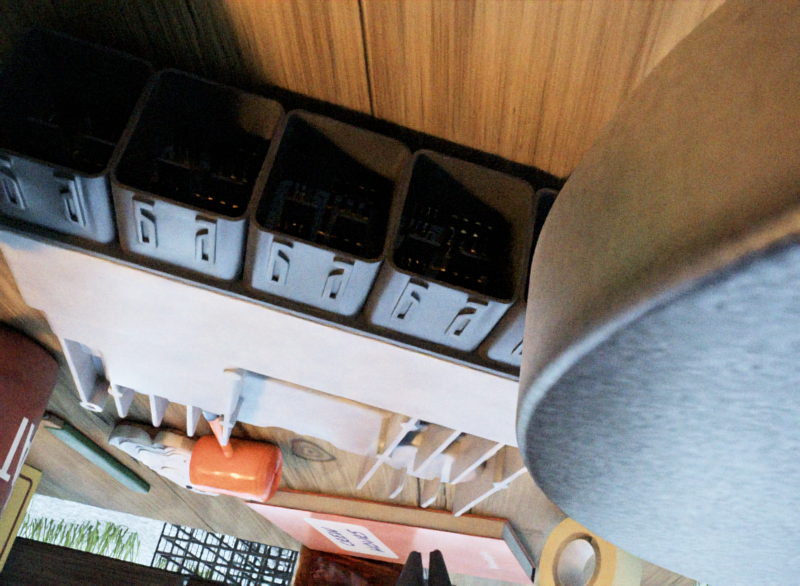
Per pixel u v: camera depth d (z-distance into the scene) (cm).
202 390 29.2
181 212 17.5
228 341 23.2
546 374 6.8
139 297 21.9
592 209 6.5
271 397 32.4
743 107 5.1
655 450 7.7
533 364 7.1
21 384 38.1
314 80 19.1
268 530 68.4
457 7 16.3
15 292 34.6
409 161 19.0
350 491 51.3
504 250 20.4
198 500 63.9
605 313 5.8
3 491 37.5
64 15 19.0
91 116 19.6
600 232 6.2
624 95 17.4
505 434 24.8
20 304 35.7
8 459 37.5
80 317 24.1
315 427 34.5
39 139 19.3
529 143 19.3
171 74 18.8
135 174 19.1
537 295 7.6
